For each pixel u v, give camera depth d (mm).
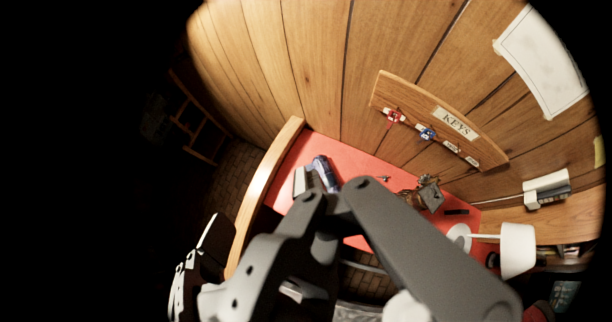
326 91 298
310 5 93
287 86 307
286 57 210
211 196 1030
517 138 174
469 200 540
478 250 522
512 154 214
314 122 455
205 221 933
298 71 249
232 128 962
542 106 82
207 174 1063
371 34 142
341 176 488
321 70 237
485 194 430
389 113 253
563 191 107
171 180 788
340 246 52
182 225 759
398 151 440
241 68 239
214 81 295
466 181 419
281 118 499
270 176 391
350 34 148
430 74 175
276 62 225
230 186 1128
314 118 430
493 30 54
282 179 445
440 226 512
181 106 354
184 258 625
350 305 449
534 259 146
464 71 140
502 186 333
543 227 207
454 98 195
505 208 431
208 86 332
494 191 381
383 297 1169
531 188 216
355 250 1255
